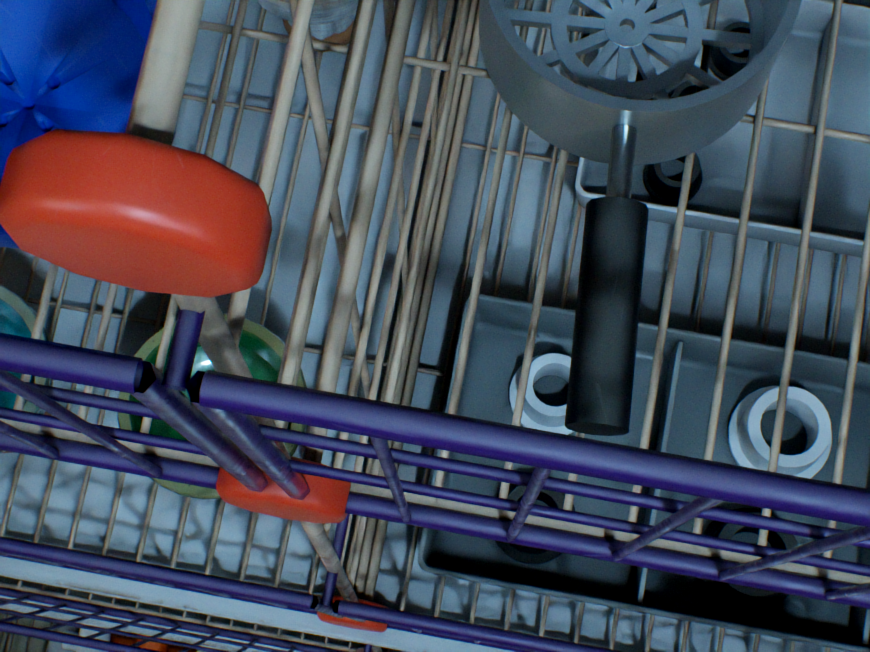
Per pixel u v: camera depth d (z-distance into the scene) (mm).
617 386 403
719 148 855
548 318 811
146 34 393
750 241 862
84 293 856
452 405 440
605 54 459
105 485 833
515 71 429
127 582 821
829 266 859
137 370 265
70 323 852
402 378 830
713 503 267
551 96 423
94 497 831
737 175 851
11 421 439
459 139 859
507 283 857
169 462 434
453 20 891
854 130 857
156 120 216
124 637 1528
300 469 376
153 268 219
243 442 308
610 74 864
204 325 275
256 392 259
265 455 333
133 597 820
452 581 822
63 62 403
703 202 848
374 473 436
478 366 828
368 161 456
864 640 771
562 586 803
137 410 319
